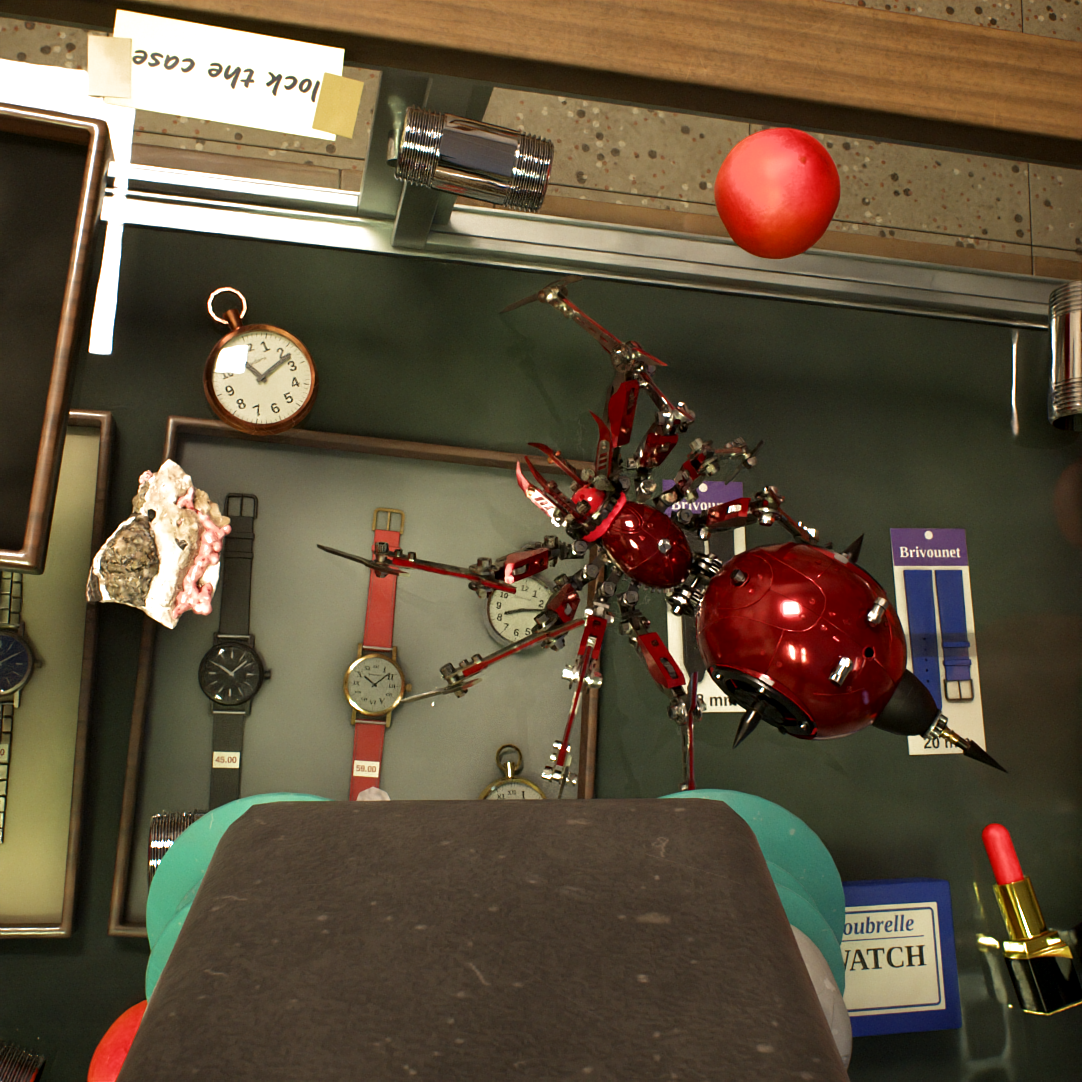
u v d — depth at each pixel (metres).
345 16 0.594
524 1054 0.054
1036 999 0.559
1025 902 0.567
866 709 0.503
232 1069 0.054
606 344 0.535
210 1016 0.057
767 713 0.520
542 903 0.066
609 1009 0.057
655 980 0.060
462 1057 0.054
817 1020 0.058
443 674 0.513
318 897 0.066
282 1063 0.054
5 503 0.520
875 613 0.492
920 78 0.653
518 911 0.065
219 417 0.542
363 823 0.074
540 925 0.064
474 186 0.567
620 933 0.063
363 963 0.061
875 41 0.651
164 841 0.486
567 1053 0.055
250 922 0.064
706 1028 0.056
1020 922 0.566
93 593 0.514
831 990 0.126
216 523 0.531
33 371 0.532
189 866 0.145
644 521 0.529
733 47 0.634
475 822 0.074
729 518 0.528
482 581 0.496
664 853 0.071
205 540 0.524
